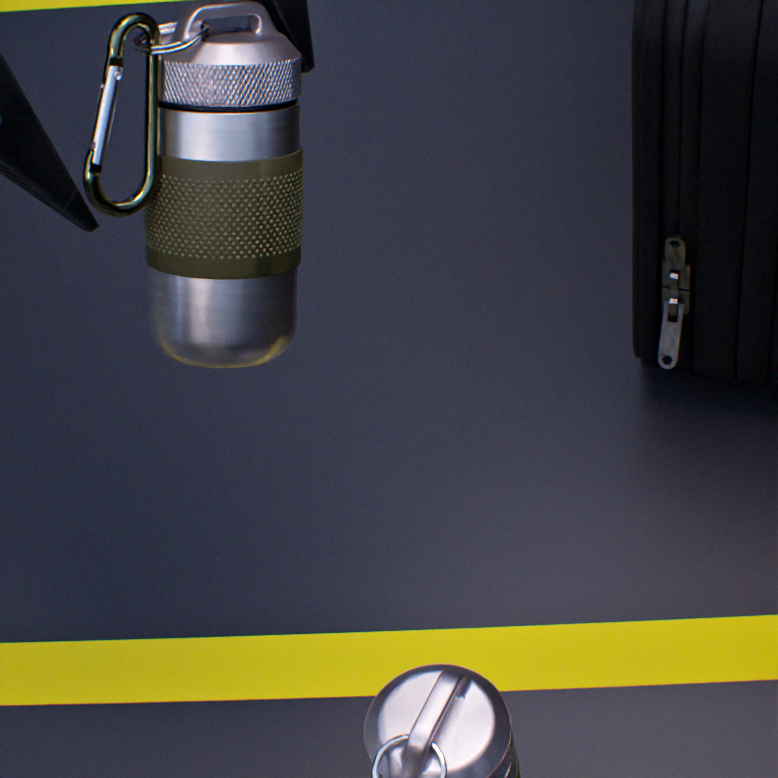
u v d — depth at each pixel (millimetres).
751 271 602
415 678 525
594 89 757
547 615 626
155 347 704
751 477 648
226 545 653
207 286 501
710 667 609
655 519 643
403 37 784
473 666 617
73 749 614
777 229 584
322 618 633
